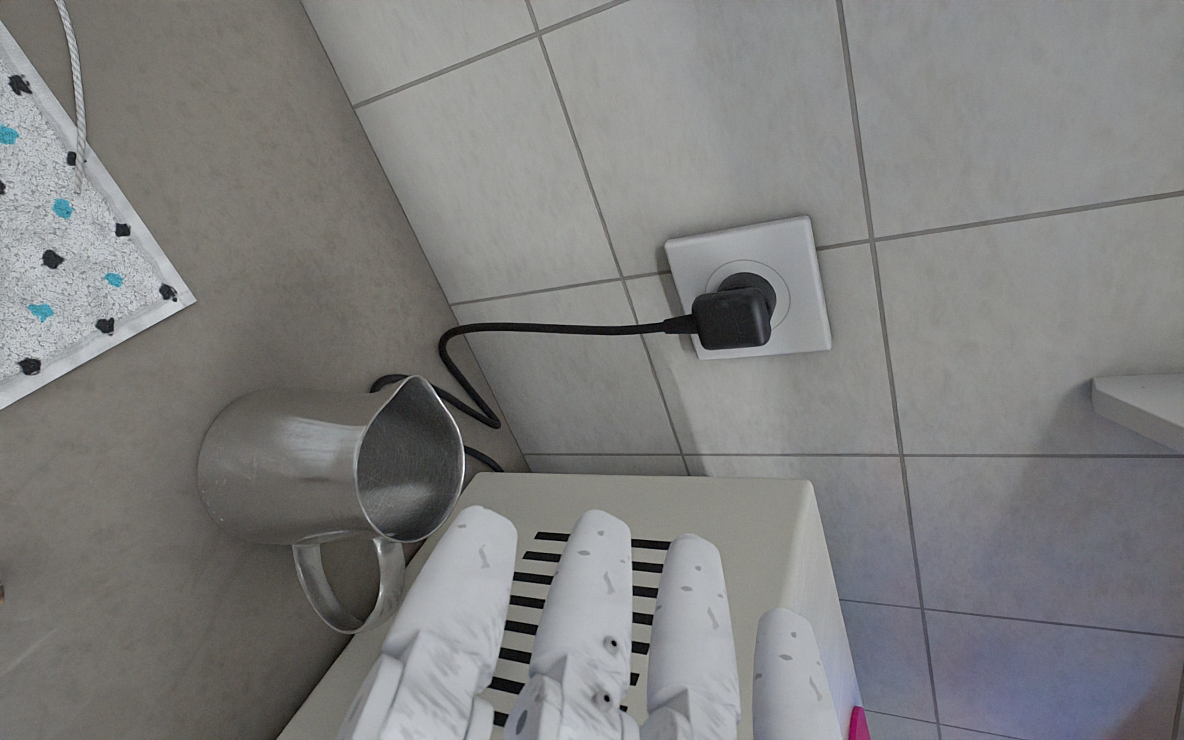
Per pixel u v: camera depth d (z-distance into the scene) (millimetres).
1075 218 301
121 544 295
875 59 296
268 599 355
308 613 375
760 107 327
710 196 364
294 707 364
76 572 280
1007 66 279
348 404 306
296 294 382
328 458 287
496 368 514
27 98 272
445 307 492
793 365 406
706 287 387
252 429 314
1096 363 334
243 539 340
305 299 387
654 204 381
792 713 100
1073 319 326
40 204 274
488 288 469
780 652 110
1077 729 489
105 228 294
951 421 385
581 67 352
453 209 441
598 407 494
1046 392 353
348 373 410
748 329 353
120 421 298
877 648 526
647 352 445
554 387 501
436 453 345
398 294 451
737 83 325
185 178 330
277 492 299
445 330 490
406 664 73
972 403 373
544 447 547
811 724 99
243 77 361
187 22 336
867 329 373
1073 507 385
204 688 323
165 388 316
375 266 435
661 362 445
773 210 355
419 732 68
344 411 301
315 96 402
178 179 327
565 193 400
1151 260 299
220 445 320
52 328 275
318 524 299
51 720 269
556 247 425
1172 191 281
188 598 319
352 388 412
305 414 308
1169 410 305
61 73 287
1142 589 399
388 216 448
